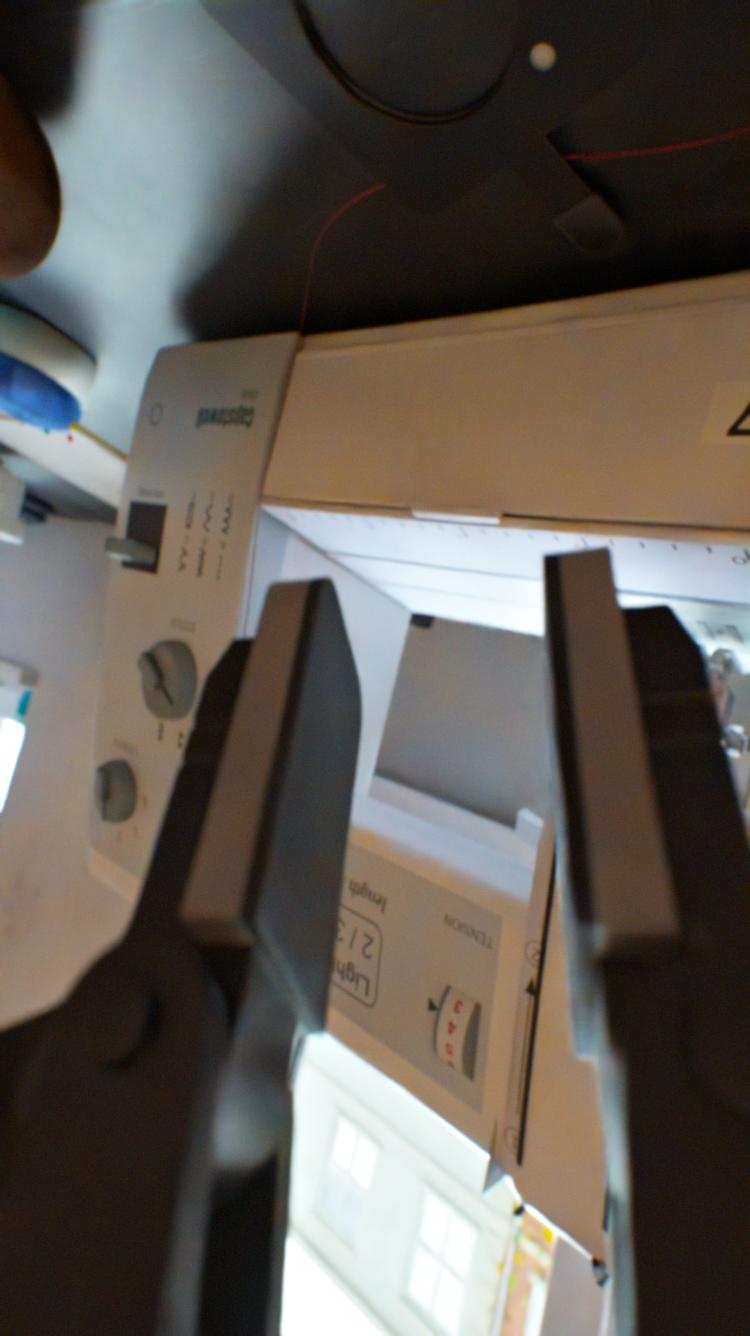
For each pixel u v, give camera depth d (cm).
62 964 108.0
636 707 5.8
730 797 5.6
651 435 23.5
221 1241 5.9
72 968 106.5
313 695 7.1
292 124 24.9
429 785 93.5
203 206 30.7
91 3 23.5
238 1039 5.4
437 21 20.0
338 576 40.6
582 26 18.6
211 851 5.9
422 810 77.5
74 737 118.2
